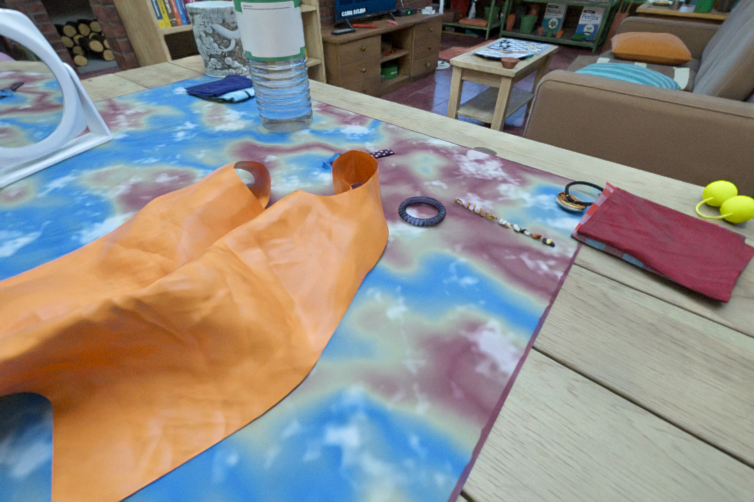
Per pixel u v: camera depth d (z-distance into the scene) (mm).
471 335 279
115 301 201
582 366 261
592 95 1316
